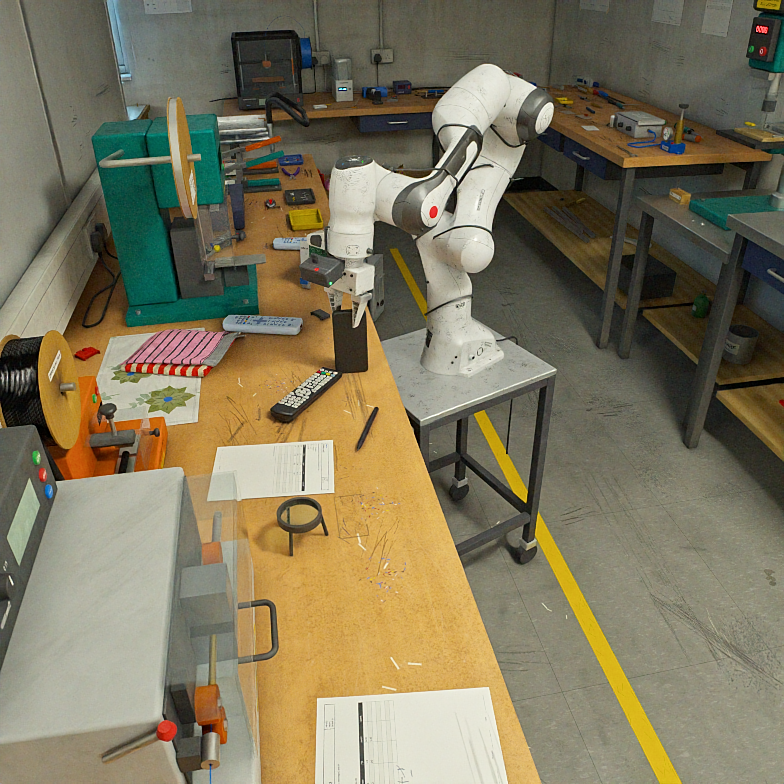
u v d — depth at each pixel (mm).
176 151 1233
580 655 1864
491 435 2722
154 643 655
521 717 1714
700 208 2618
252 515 1112
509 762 763
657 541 2220
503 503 2388
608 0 4072
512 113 1456
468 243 1539
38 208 1631
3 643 637
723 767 1587
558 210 4275
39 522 769
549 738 1665
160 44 4478
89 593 707
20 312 1312
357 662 878
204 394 1419
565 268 4124
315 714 817
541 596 2041
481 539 1962
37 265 1514
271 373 1485
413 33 4732
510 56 4930
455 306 1685
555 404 2899
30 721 585
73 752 594
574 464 2562
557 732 1677
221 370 1499
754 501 2370
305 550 1046
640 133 3085
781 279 1979
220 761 697
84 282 1780
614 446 2649
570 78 4712
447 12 4699
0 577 640
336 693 841
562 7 4688
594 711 1722
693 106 3403
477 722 805
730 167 3186
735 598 2015
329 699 833
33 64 1677
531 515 2039
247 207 2458
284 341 1606
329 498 1145
